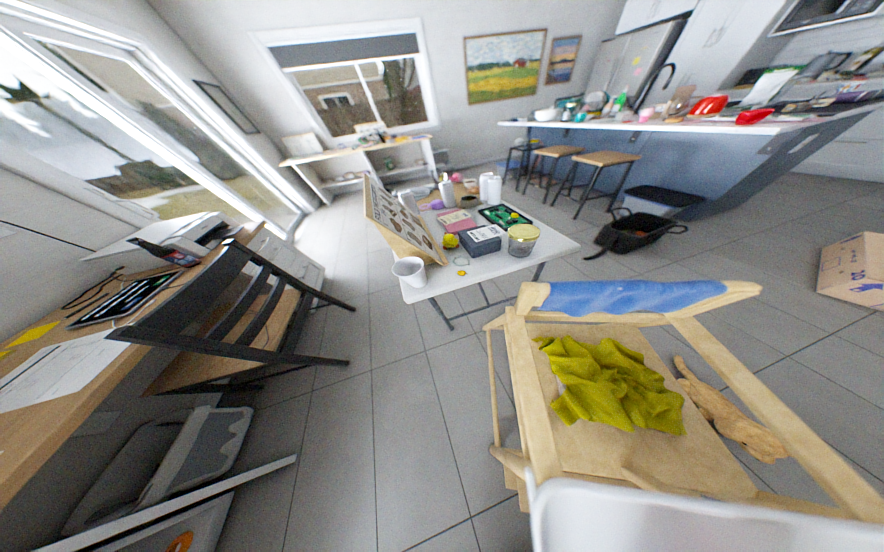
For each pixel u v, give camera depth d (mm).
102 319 577
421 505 621
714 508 211
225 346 548
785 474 580
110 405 687
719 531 207
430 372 930
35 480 534
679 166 1487
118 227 903
